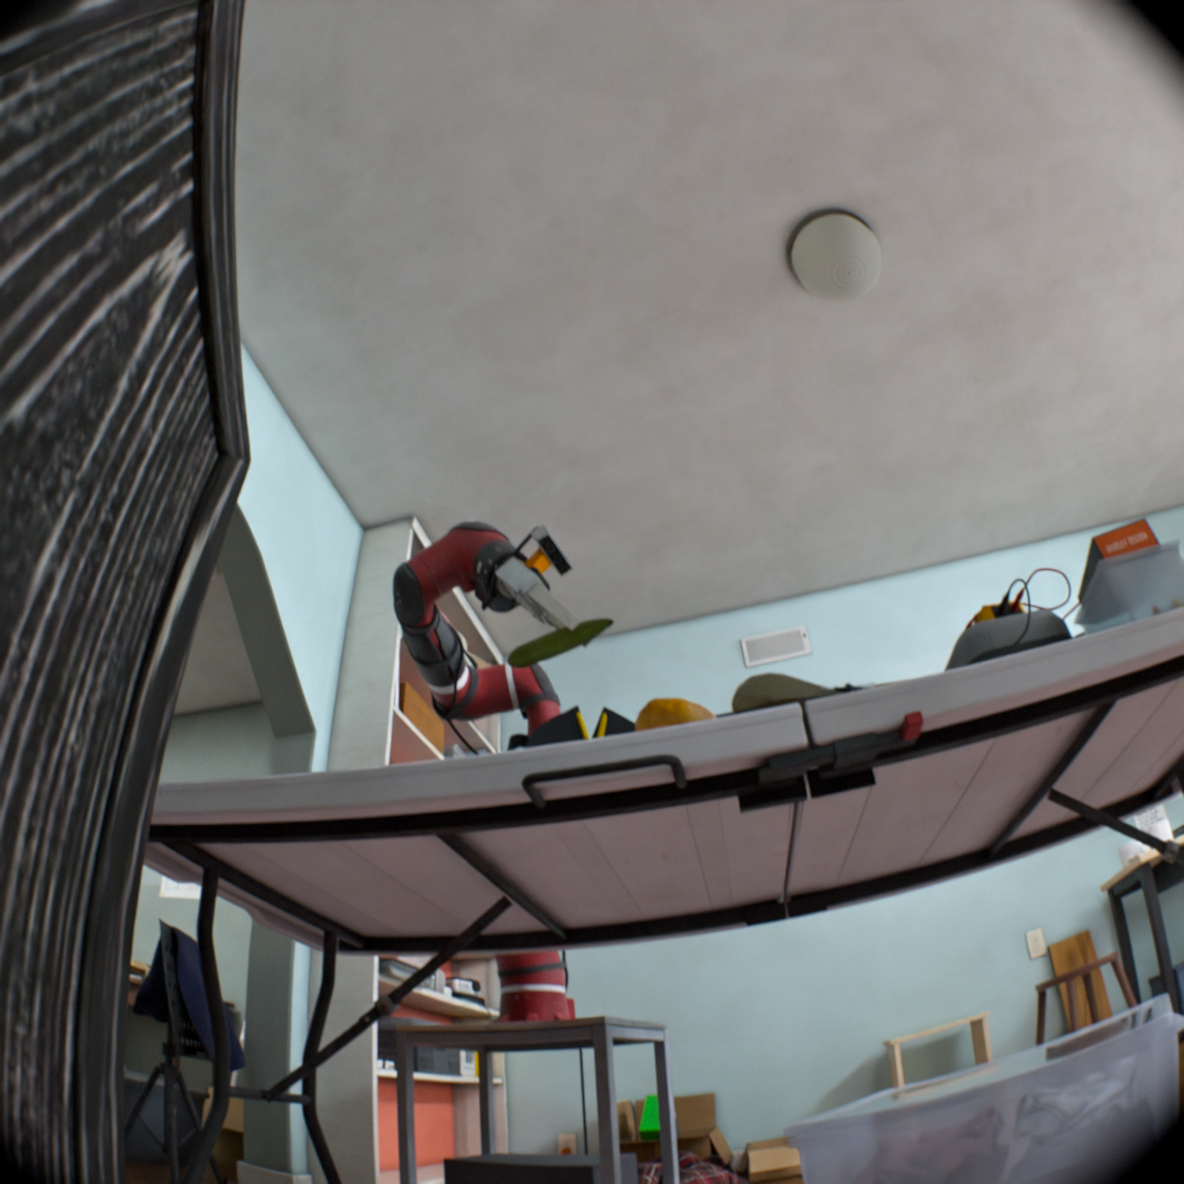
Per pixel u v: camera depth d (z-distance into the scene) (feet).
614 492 9.108
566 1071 7.545
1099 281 6.470
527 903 3.266
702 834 2.773
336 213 6.038
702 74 5.150
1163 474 8.947
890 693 2.055
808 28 4.703
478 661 11.063
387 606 8.410
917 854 3.429
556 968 4.496
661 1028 4.355
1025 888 7.246
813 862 3.264
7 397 0.651
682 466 8.818
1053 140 5.193
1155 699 2.329
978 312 7.020
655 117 5.499
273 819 2.334
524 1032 3.833
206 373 1.408
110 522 1.027
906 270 6.679
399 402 7.867
